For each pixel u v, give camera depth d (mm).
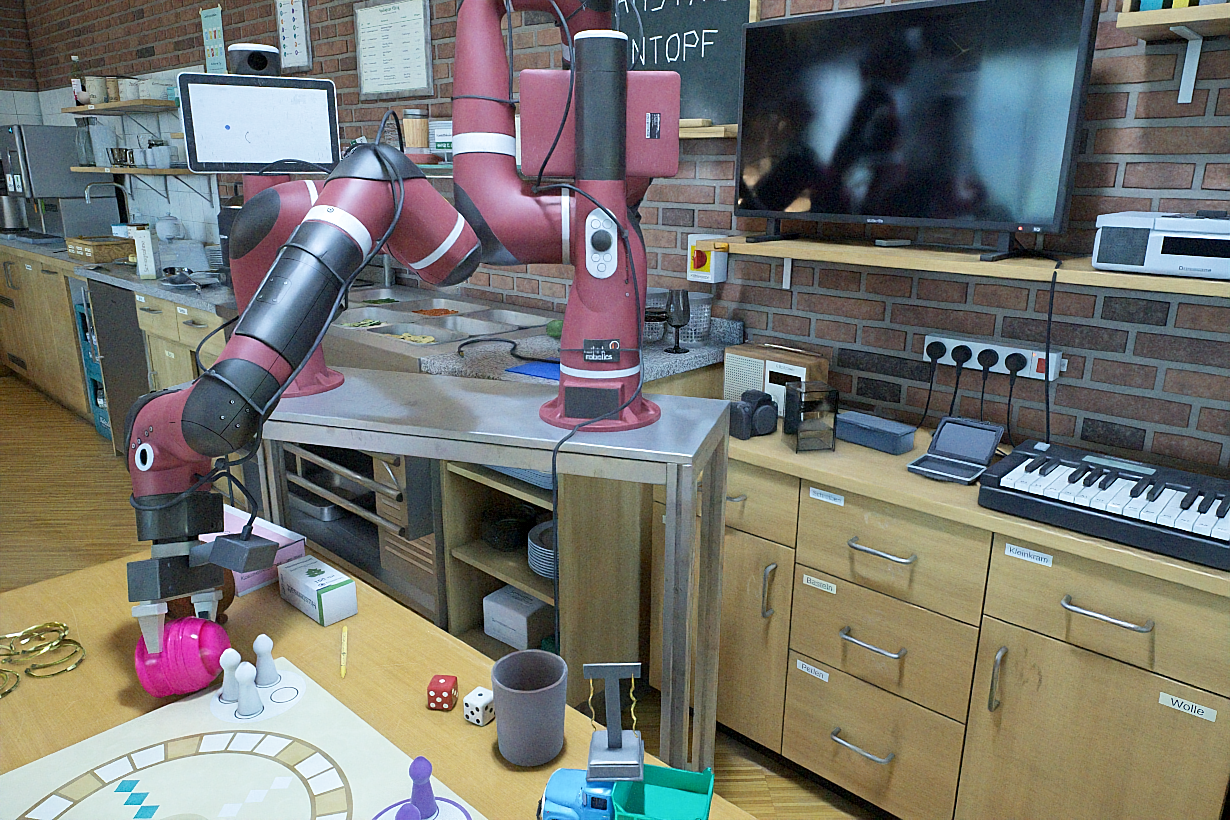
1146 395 1652
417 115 2812
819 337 2108
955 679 1585
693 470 1281
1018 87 1536
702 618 1659
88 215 4915
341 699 1014
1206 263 1317
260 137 1499
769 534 1812
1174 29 1376
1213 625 1280
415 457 2125
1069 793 1481
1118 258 1396
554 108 1345
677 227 2343
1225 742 1300
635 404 1427
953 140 1631
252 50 1450
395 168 1087
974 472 1659
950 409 1857
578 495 1907
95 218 4944
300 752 904
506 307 2806
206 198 4265
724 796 1901
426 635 1153
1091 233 1657
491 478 2067
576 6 1387
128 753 901
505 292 2895
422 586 2429
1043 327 1751
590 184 1331
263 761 890
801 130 1842
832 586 1729
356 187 1096
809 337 2131
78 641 1131
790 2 1989
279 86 1493
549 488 1956
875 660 1695
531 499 1966
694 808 797
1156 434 1650
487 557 2192
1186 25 1366
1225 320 1539
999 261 1567
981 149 1600
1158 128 1550
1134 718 1383
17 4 5643
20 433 4382
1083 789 1463
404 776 870
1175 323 1593
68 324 4287
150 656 976
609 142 1314
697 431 1382
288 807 827
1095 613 1358
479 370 1948
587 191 1336
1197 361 1580
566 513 1888
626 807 798
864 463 1717
